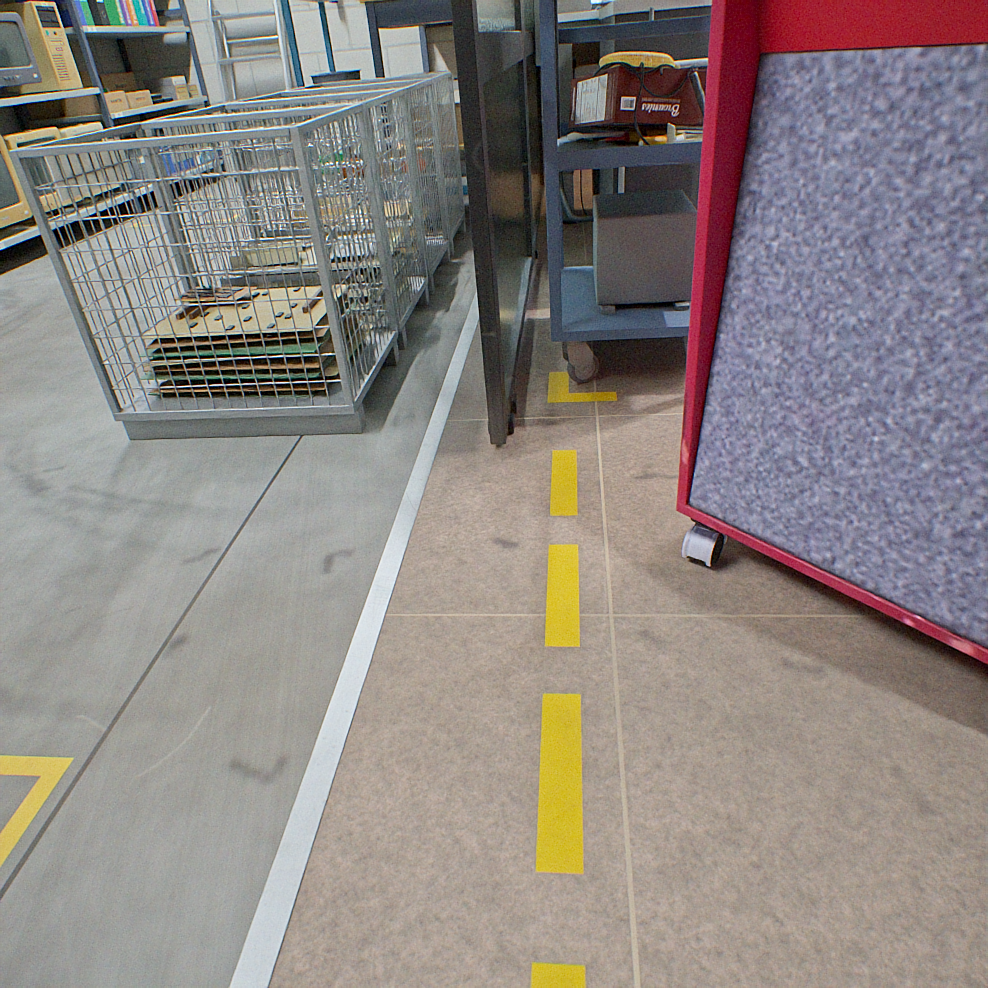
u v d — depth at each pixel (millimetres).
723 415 944
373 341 1737
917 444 763
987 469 717
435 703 868
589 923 640
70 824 767
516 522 1176
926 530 780
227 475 1388
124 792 796
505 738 817
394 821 740
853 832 691
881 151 707
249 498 1308
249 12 4331
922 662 861
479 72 1072
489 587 1043
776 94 770
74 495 1369
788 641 907
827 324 800
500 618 986
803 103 751
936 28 639
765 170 804
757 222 829
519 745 807
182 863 719
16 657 996
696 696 845
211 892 692
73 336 2210
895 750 763
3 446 1580
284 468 1393
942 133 662
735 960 606
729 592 993
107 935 665
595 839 706
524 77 2132
